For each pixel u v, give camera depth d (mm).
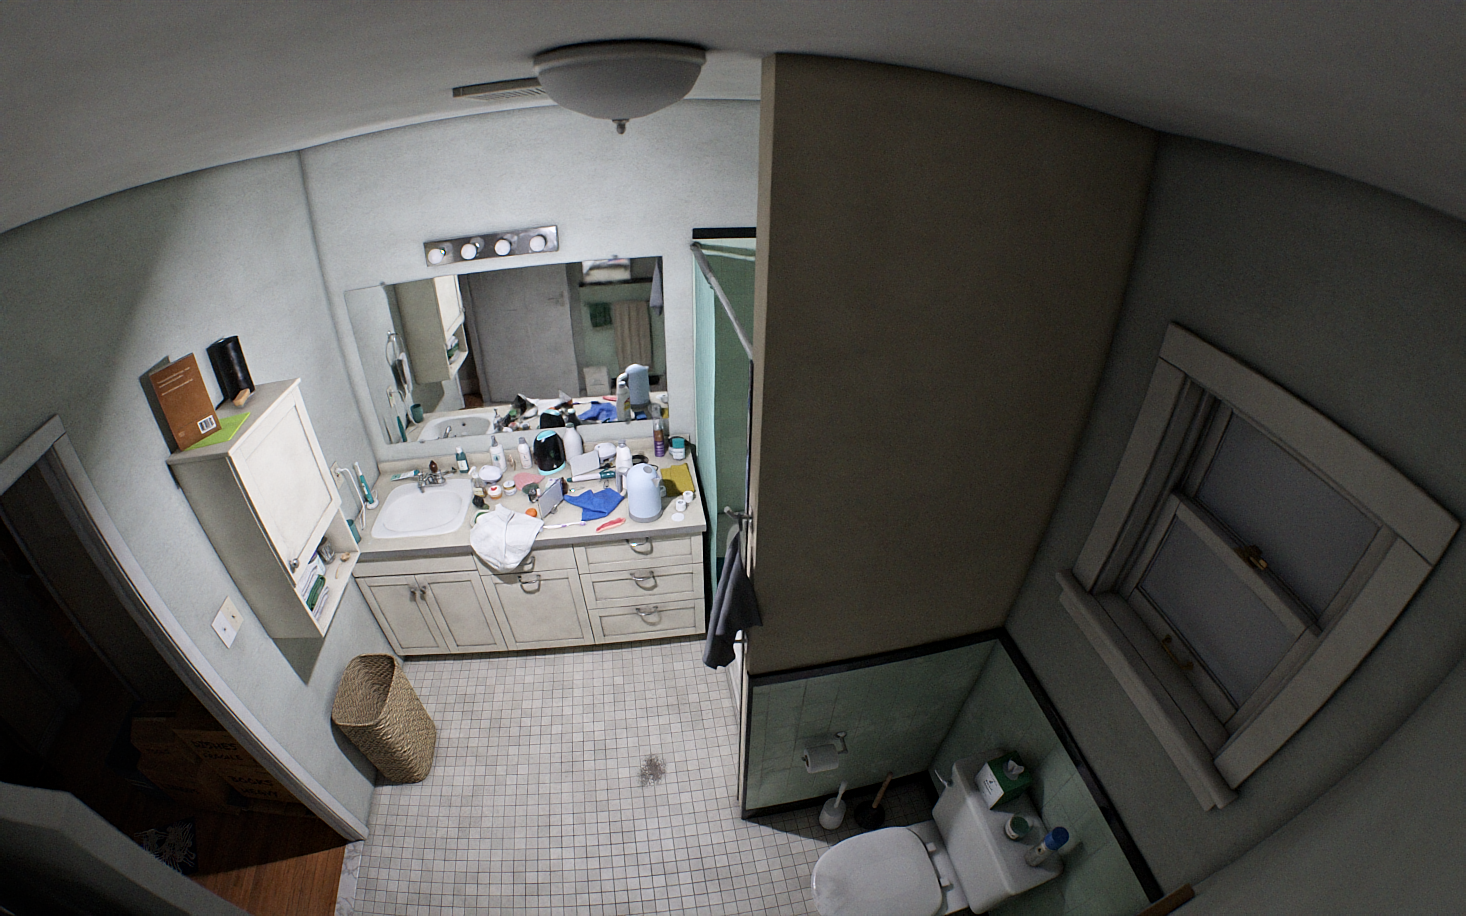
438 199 2053
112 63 165
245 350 1540
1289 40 183
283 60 346
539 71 666
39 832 190
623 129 766
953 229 934
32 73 107
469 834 1954
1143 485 1086
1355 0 103
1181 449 1027
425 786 2107
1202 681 976
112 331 895
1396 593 490
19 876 220
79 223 717
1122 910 1011
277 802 1752
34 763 1300
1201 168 792
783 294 952
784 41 625
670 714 2570
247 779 1639
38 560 1277
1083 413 1241
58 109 174
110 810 1460
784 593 1367
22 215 448
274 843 1687
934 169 867
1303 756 633
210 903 349
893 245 935
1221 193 763
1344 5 112
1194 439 1027
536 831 2014
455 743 2320
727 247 2439
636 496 2366
